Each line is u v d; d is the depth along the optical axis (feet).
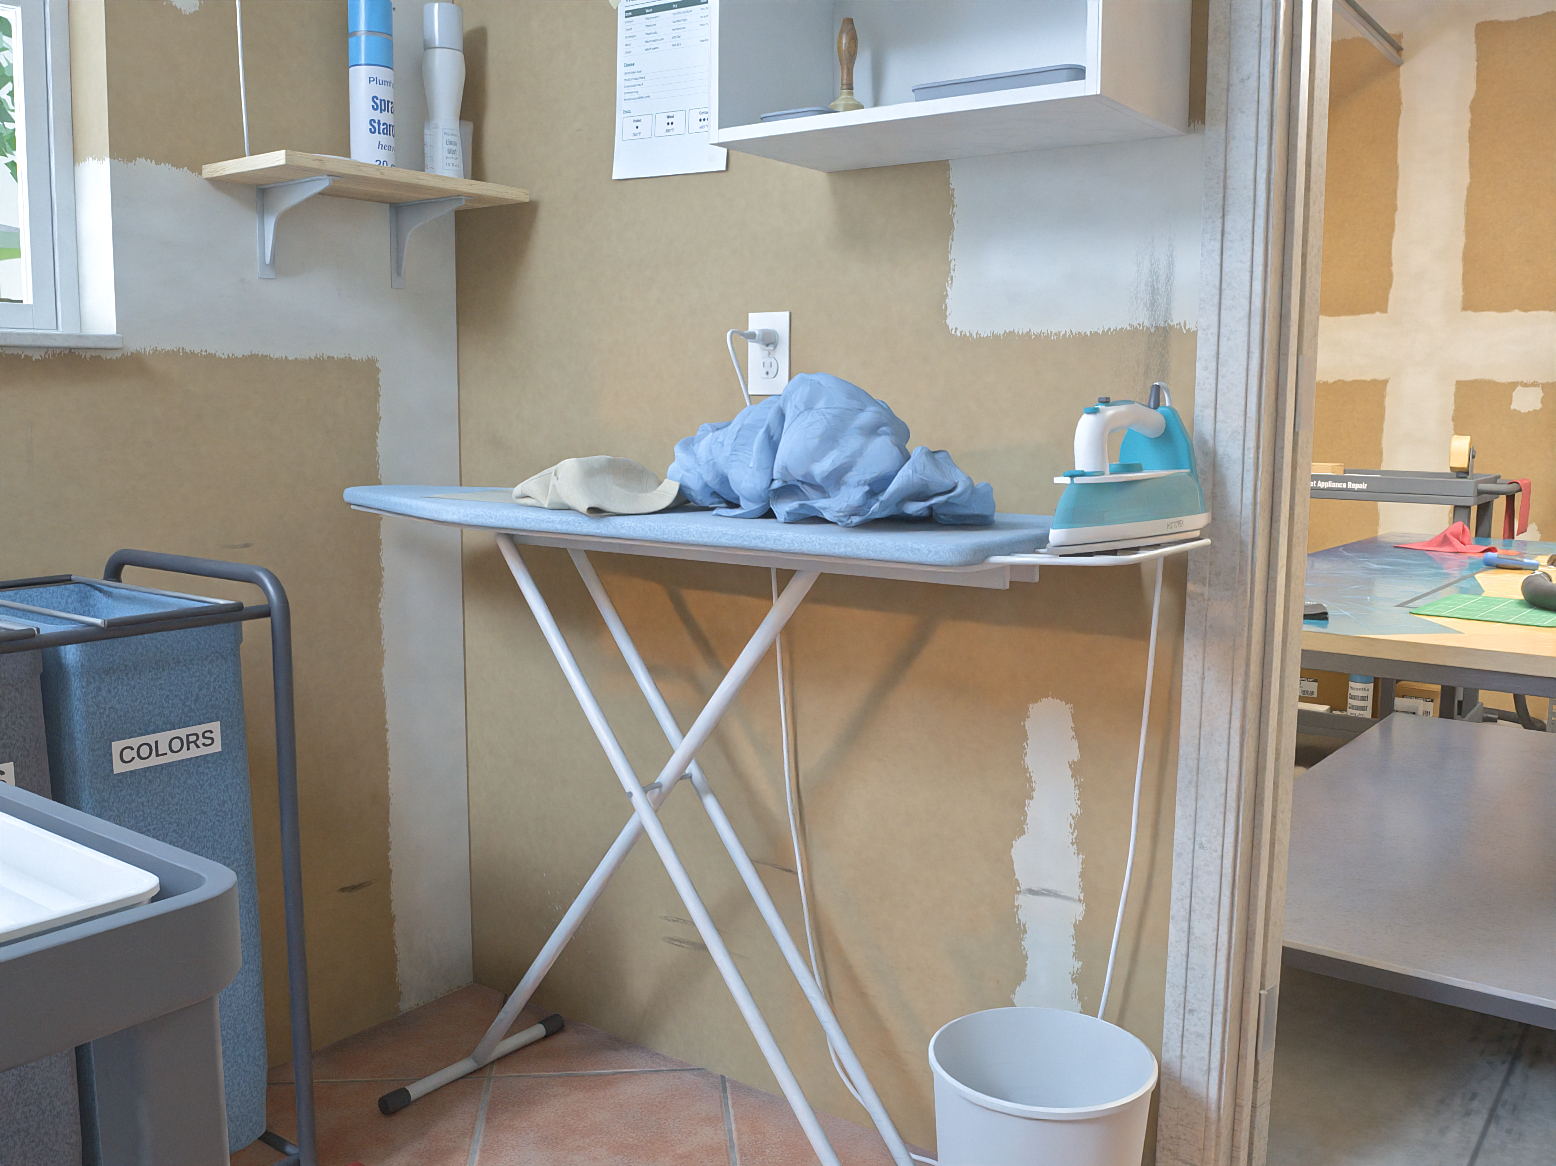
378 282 7.091
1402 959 6.579
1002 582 4.789
